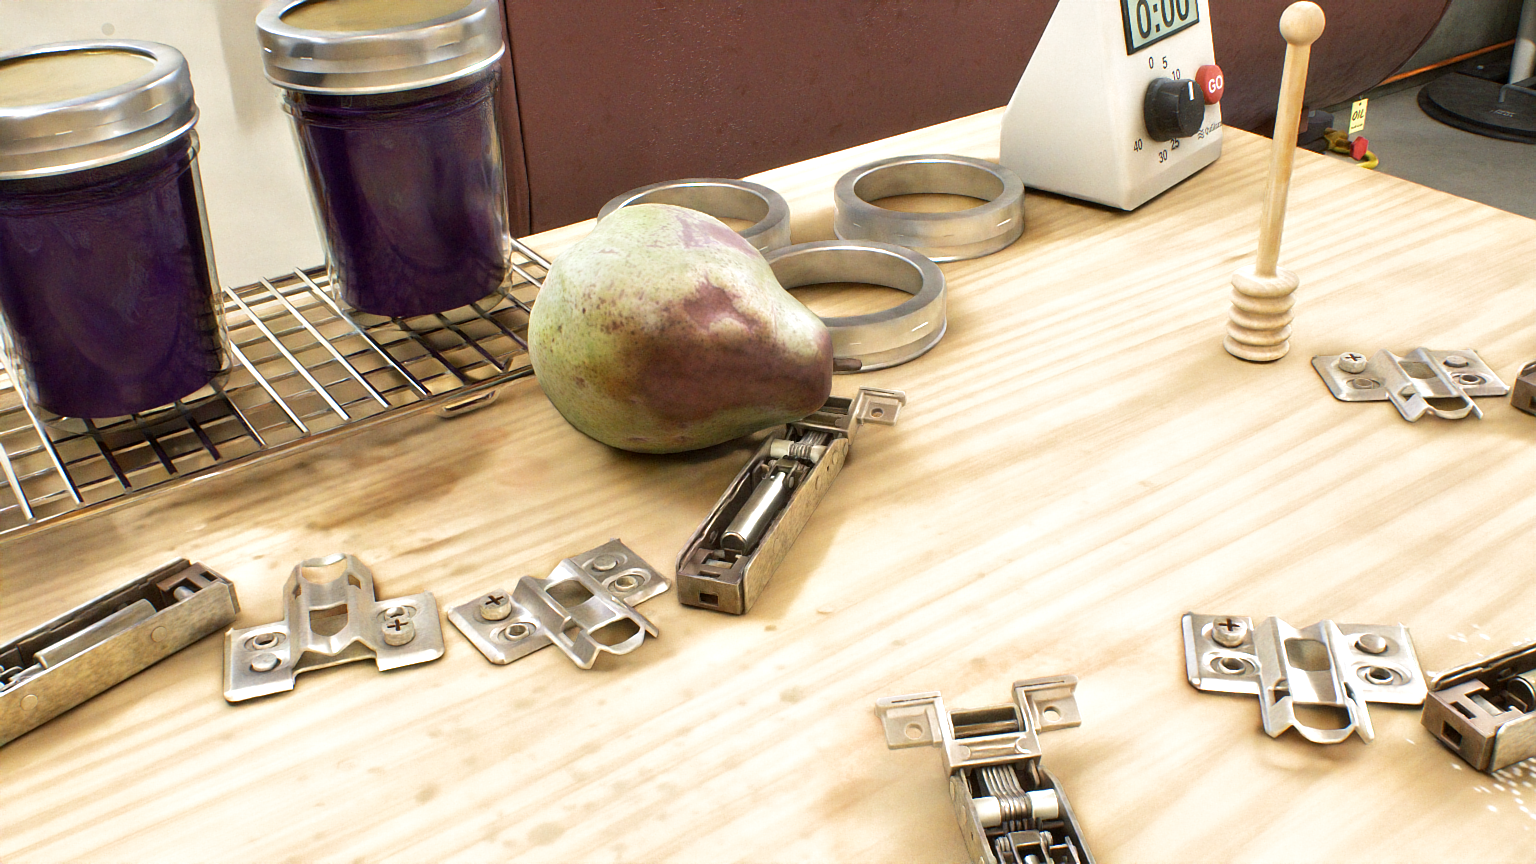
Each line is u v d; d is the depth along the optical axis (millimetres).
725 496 404
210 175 1375
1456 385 454
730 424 423
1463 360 471
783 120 1627
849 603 382
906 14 1658
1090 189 595
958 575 390
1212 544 397
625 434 421
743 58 1564
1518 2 3533
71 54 439
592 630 369
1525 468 422
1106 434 449
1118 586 383
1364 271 540
